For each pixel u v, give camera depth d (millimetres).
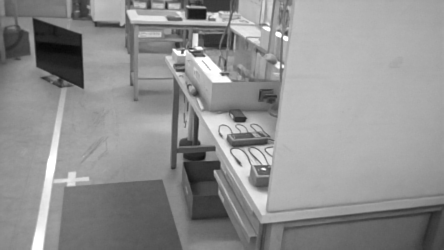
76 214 2506
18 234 2311
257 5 4342
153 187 2839
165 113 4070
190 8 4228
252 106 2019
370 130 1253
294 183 1248
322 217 1359
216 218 2579
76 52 4307
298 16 1062
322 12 1075
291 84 1126
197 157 3219
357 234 1481
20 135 3410
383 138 1277
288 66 1105
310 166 1241
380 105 1229
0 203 2556
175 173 3038
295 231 1399
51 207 2557
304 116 1173
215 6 6598
